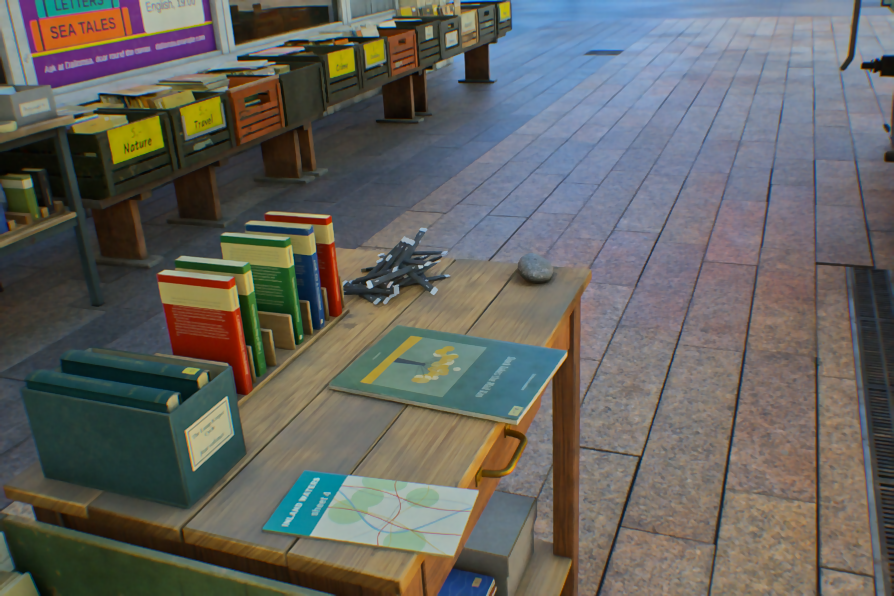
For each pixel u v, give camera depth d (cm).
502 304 135.5
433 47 642.7
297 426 104.8
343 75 507.3
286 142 498.8
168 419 86.1
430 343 122.0
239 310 107.7
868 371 263.6
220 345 109.3
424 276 144.7
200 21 573.3
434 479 93.0
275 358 117.9
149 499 92.2
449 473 93.9
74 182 326.9
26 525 92.8
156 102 396.2
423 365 115.9
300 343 124.5
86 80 487.5
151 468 90.0
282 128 463.5
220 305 106.7
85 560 91.1
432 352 119.3
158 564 86.7
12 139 295.2
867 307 305.0
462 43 690.5
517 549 153.5
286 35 664.4
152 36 532.0
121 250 389.0
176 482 89.4
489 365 114.8
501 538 153.5
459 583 149.2
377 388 110.7
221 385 93.7
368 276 143.3
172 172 376.8
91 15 484.4
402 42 605.4
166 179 380.4
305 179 502.3
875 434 231.1
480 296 138.9
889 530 195.0
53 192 353.5
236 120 414.6
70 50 472.9
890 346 276.9
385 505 88.8
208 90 431.8
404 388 110.4
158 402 86.5
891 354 272.1
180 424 87.7
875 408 243.3
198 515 89.4
